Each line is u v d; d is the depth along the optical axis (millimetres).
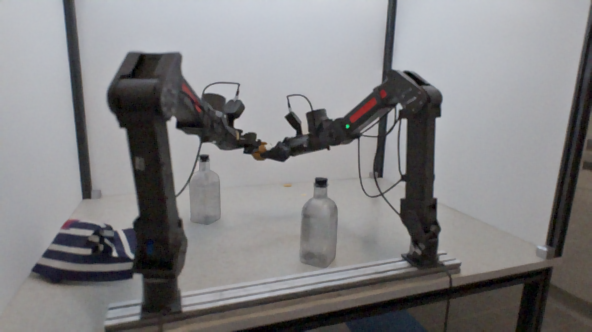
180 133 1366
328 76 1518
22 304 675
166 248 598
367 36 1540
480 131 1146
